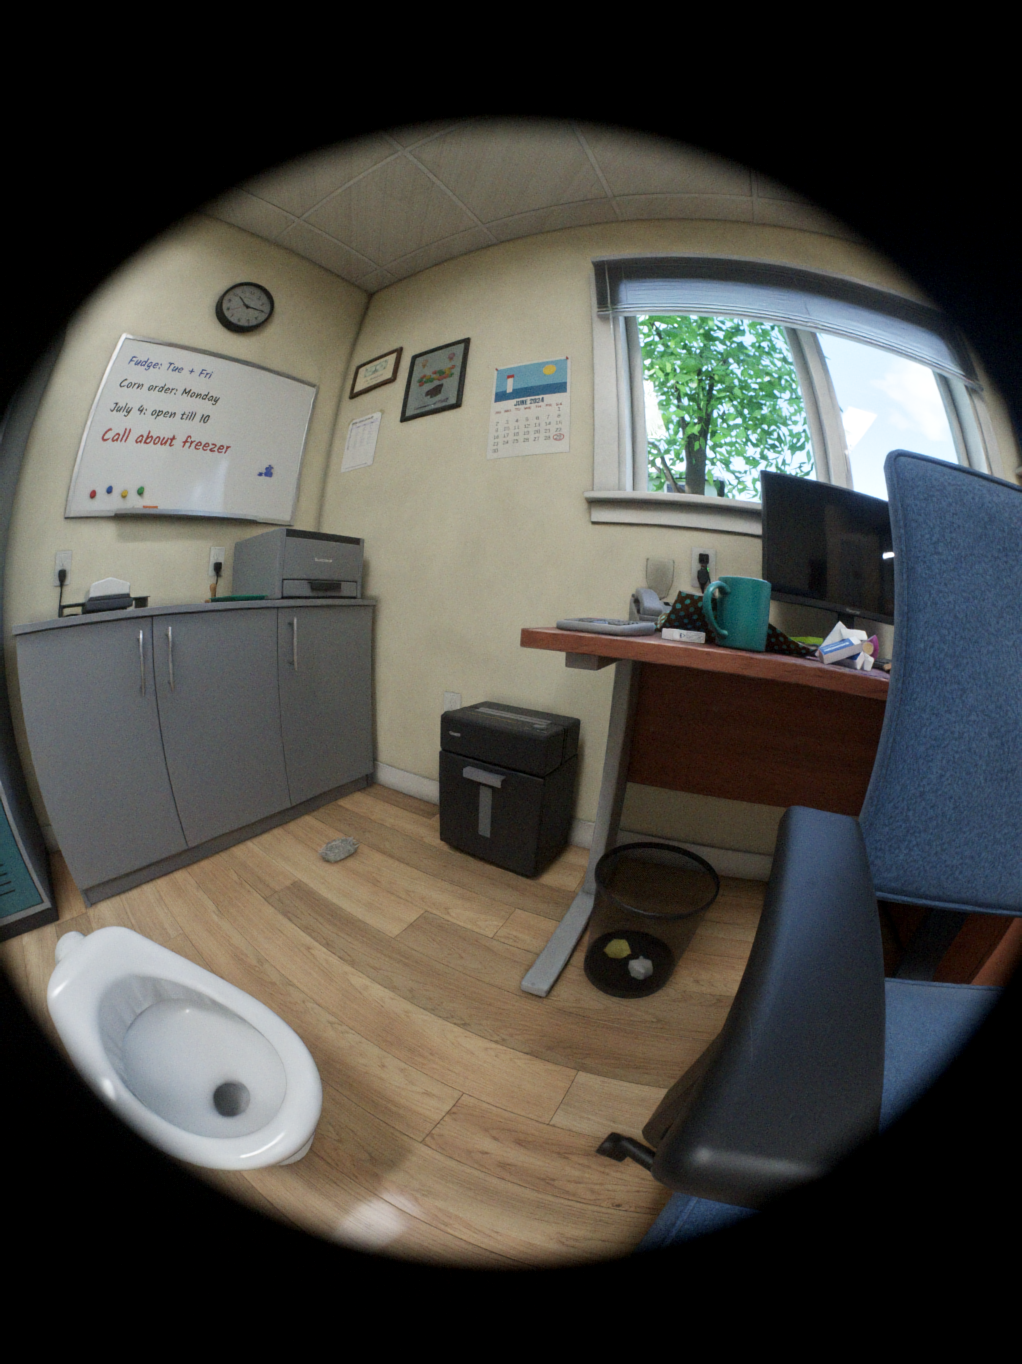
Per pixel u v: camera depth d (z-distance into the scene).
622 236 0.788
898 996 0.154
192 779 0.906
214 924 0.707
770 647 0.522
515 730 1.061
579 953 0.831
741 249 0.598
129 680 0.699
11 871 0.282
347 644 1.443
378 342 1.391
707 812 1.128
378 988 0.670
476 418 1.254
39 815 0.569
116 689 0.662
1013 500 0.097
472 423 1.265
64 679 0.506
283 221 0.558
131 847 0.688
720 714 0.931
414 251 1.033
